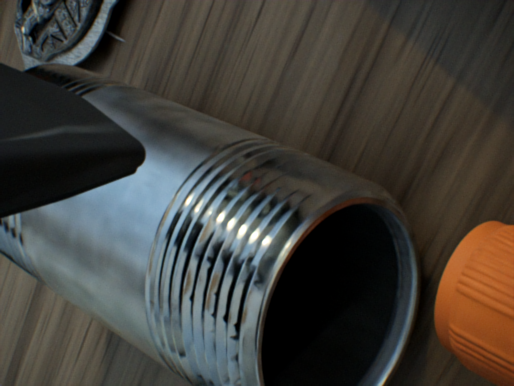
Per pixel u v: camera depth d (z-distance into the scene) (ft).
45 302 0.763
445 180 0.489
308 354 0.520
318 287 0.536
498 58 0.464
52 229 0.535
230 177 0.470
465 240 0.426
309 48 0.549
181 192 0.476
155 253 0.474
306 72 0.552
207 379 0.467
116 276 0.496
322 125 0.545
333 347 0.516
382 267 0.503
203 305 0.454
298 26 0.554
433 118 0.492
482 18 0.469
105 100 0.558
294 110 0.560
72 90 0.577
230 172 0.471
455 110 0.482
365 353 0.505
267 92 0.575
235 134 0.505
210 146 0.493
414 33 0.497
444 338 0.430
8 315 0.804
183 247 0.462
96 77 0.595
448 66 0.484
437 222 0.494
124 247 0.490
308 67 0.551
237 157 0.480
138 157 0.415
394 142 0.510
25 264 0.582
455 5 0.479
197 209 0.469
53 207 0.534
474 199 0.477
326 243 0.530
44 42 0.702
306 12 0.549
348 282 0.522
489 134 0.469
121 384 0.697
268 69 0.573
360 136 0.526
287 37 0.561
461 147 0.481
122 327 0.512
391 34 0.508
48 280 0.564
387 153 0.514
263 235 0.439
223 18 0.599
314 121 0.550
